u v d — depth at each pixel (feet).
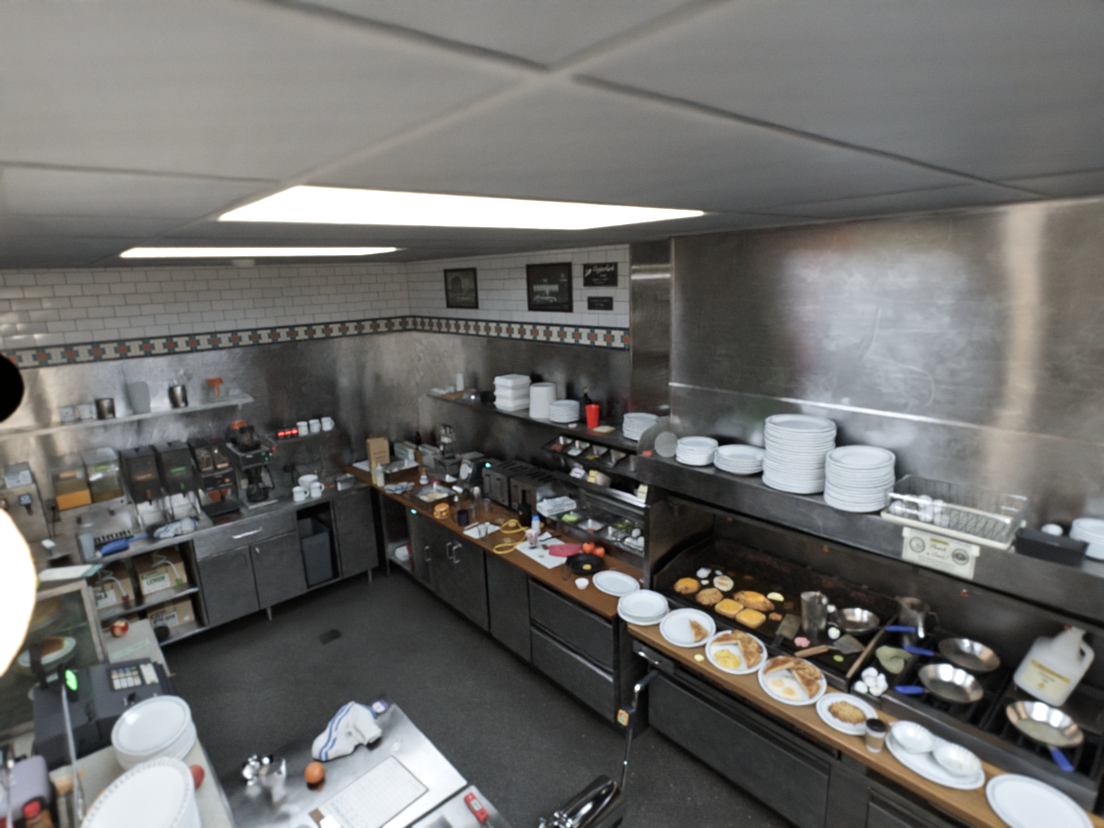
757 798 9.471
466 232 7.075
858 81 1.714
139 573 13.494
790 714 7.455
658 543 10.216
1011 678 7.580
